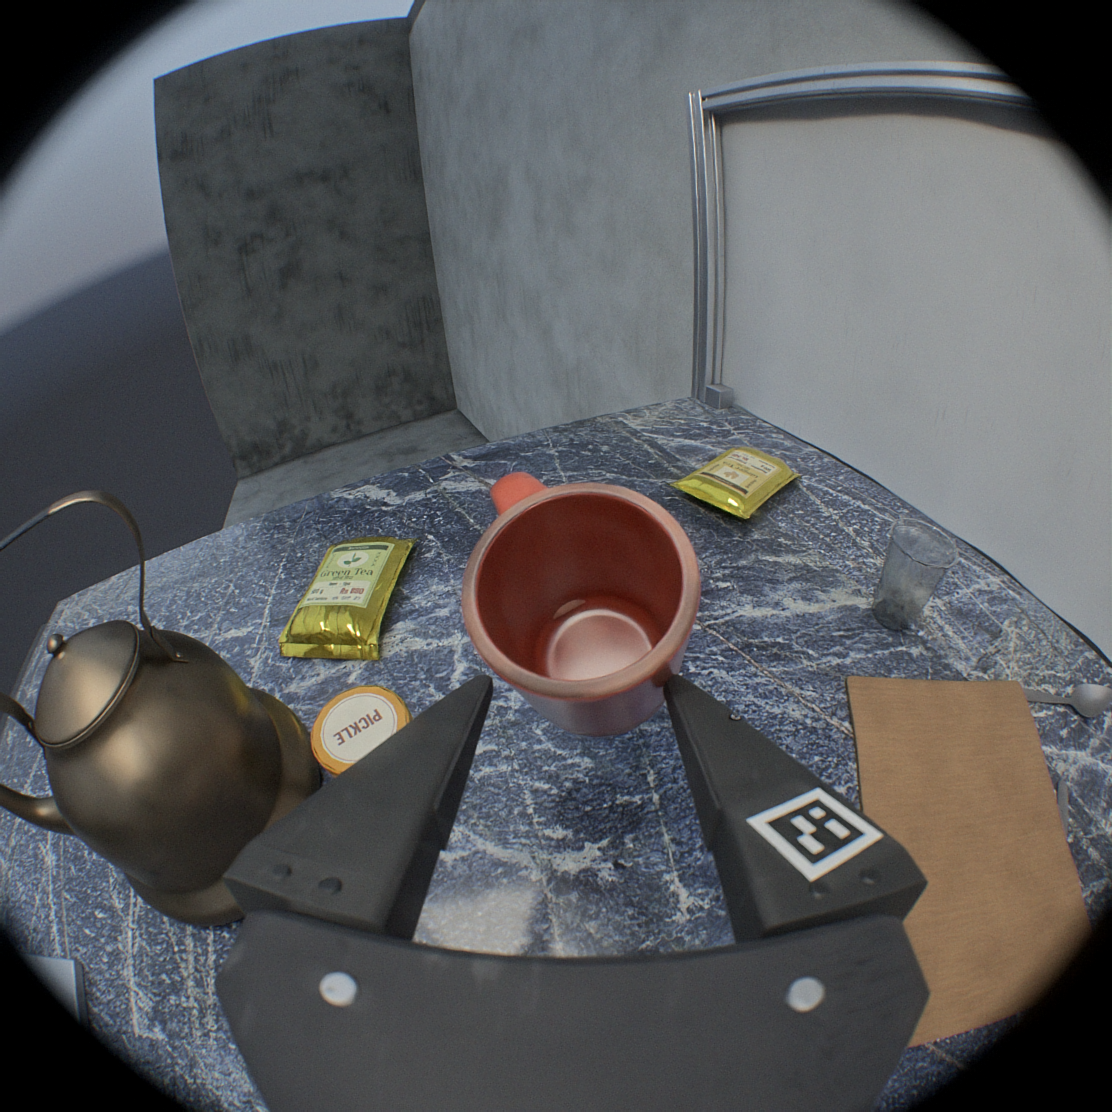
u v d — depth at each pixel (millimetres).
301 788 272
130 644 199
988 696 275
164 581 521
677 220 853
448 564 498
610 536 204
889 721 286
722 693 341
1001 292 287
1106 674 239
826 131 377
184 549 583
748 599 419
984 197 241
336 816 92
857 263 460
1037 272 231
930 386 431
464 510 582
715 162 556
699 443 686
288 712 328
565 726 205
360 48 1629
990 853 175
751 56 441
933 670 317
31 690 347
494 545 180
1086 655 268
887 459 542
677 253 906
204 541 594
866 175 368
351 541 496
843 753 280
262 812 235
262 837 79
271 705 325
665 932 207
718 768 112
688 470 621
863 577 423
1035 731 231
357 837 85
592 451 685
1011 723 247
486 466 674
